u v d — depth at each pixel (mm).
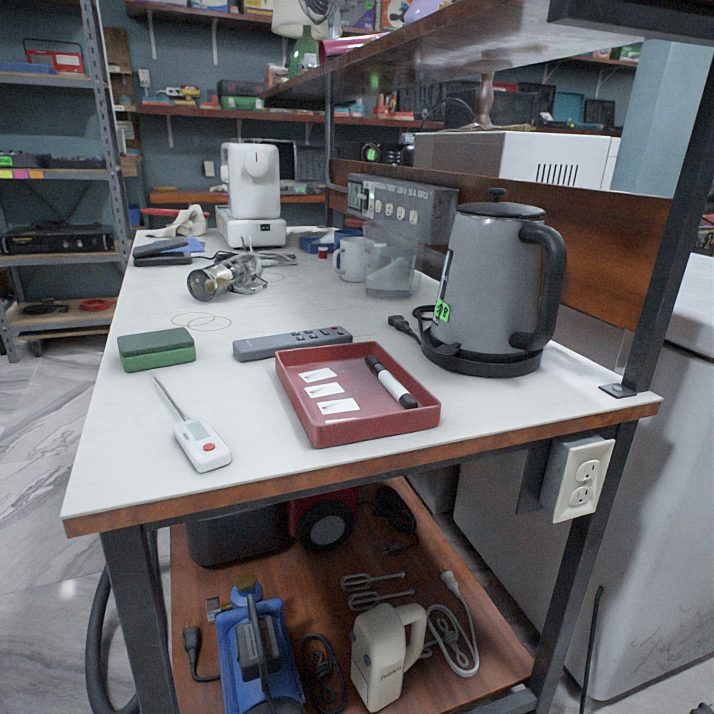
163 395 590
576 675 985
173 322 826
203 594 1053
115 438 503
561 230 732
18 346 2553
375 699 822
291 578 1099
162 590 1203
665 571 828
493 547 1221
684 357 696
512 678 907
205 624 988
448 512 1495
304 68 1220
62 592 1189
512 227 611
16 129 2320
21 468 1623
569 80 4924
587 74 4969
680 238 555
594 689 948
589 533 726
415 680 898
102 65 2332
